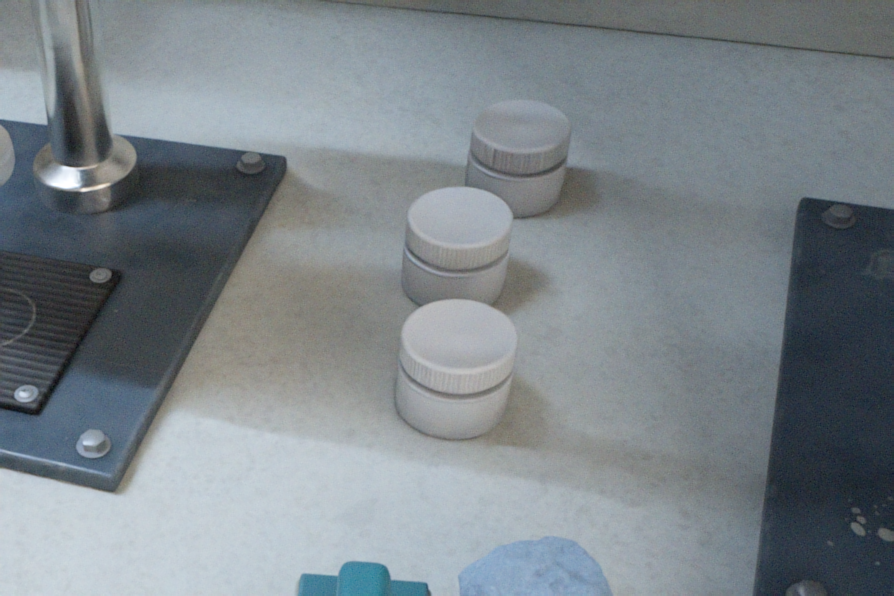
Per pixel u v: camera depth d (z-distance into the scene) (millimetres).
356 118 863
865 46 841
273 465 665
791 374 649
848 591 560
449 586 602
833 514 588
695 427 649
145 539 642
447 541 620
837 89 826
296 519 639
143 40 963
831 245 709
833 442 616
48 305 743
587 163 803
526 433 659
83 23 731
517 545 561
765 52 862
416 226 706
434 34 923
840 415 627
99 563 636
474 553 613
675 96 840
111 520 653
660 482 628
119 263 770
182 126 880
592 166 800
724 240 740
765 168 780
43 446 676
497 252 698
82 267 763
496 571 552
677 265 731
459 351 638
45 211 813
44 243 791
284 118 873
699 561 595
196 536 640
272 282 761
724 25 868
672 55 872
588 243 752
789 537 583
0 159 649
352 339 721
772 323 691
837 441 616
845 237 712
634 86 852
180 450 680
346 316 734
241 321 741
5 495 673
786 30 854
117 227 793
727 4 858
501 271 712
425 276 714
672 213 761
